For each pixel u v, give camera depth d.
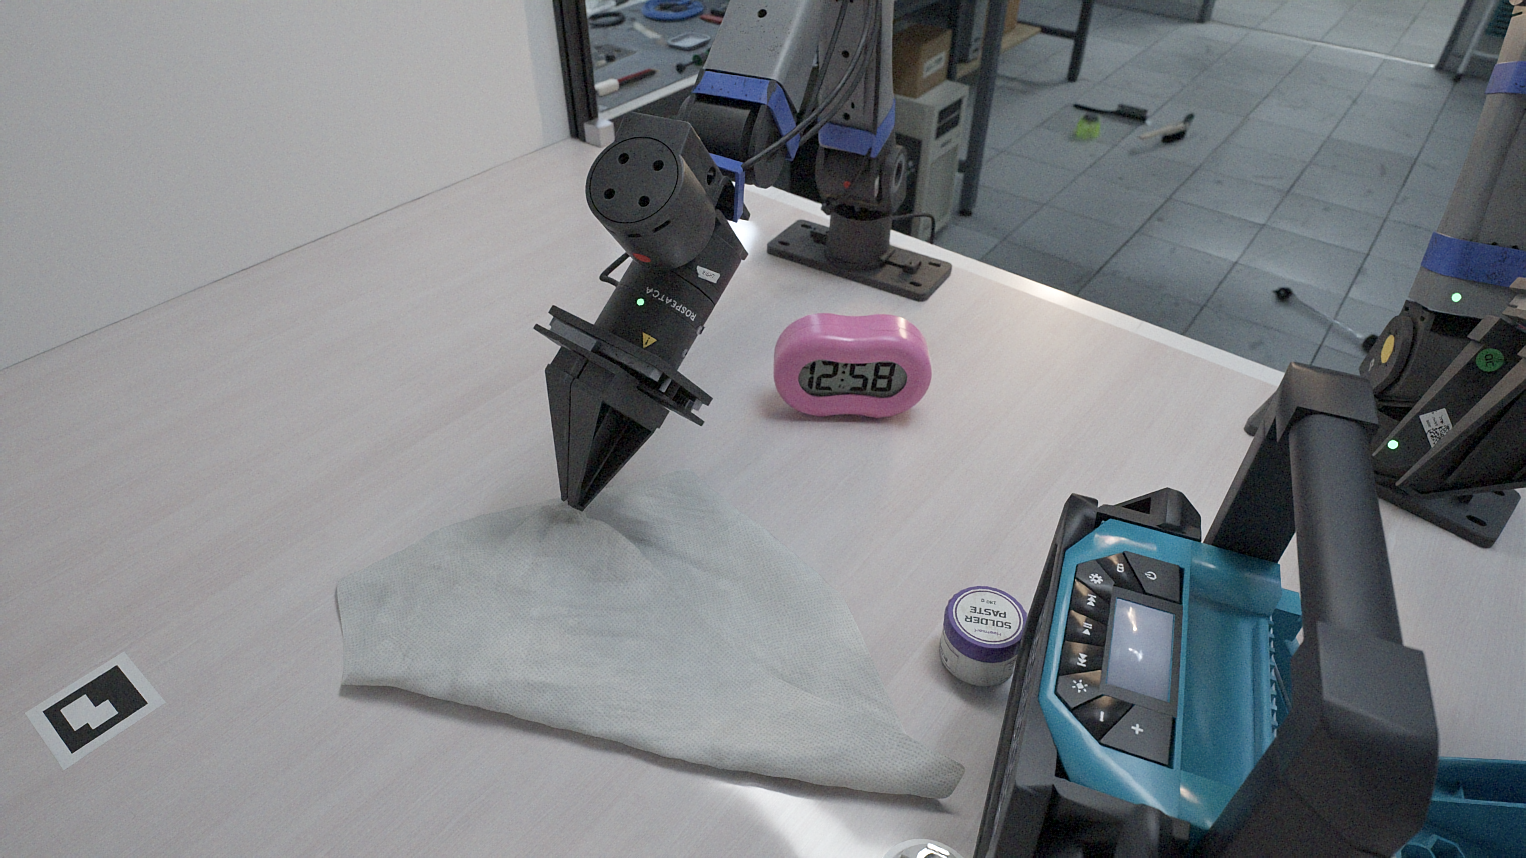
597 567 0.613
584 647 0.577
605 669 0.568
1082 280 2.580
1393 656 0.269
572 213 1.067
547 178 1.140
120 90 0.812
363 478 0.720
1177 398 0.803
